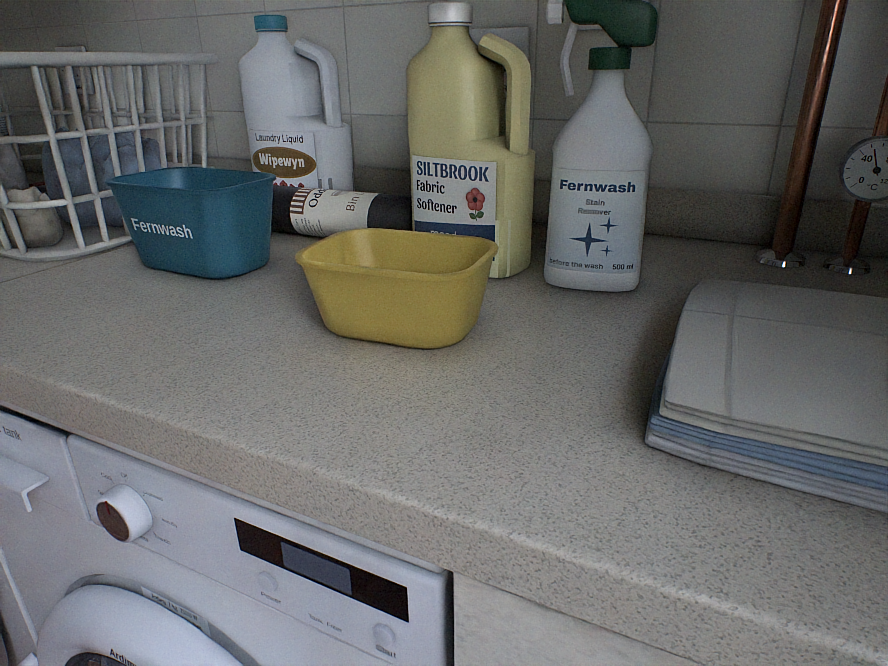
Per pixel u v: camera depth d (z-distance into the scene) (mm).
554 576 292
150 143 867
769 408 327
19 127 1345
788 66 674
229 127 1071
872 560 277
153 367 466
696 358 382
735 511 308
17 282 657
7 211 696
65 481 562
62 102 1048
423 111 617
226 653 531
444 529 314
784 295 483
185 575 531
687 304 468
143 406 412
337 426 386
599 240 580
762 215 731
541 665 347
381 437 374
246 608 503
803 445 310
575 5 522
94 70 989
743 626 254
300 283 641
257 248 671
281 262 710
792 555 280
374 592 407
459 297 460
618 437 371
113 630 548
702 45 704
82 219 857
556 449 360
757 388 347
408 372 453
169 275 672
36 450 566
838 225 699
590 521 303
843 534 292
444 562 324
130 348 498
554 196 585
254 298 601
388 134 933
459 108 594
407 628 406
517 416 394
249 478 377
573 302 579
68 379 450
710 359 380
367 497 333
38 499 615
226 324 542
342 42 911
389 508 328
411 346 486
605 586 280
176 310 575
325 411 403
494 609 347
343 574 415
